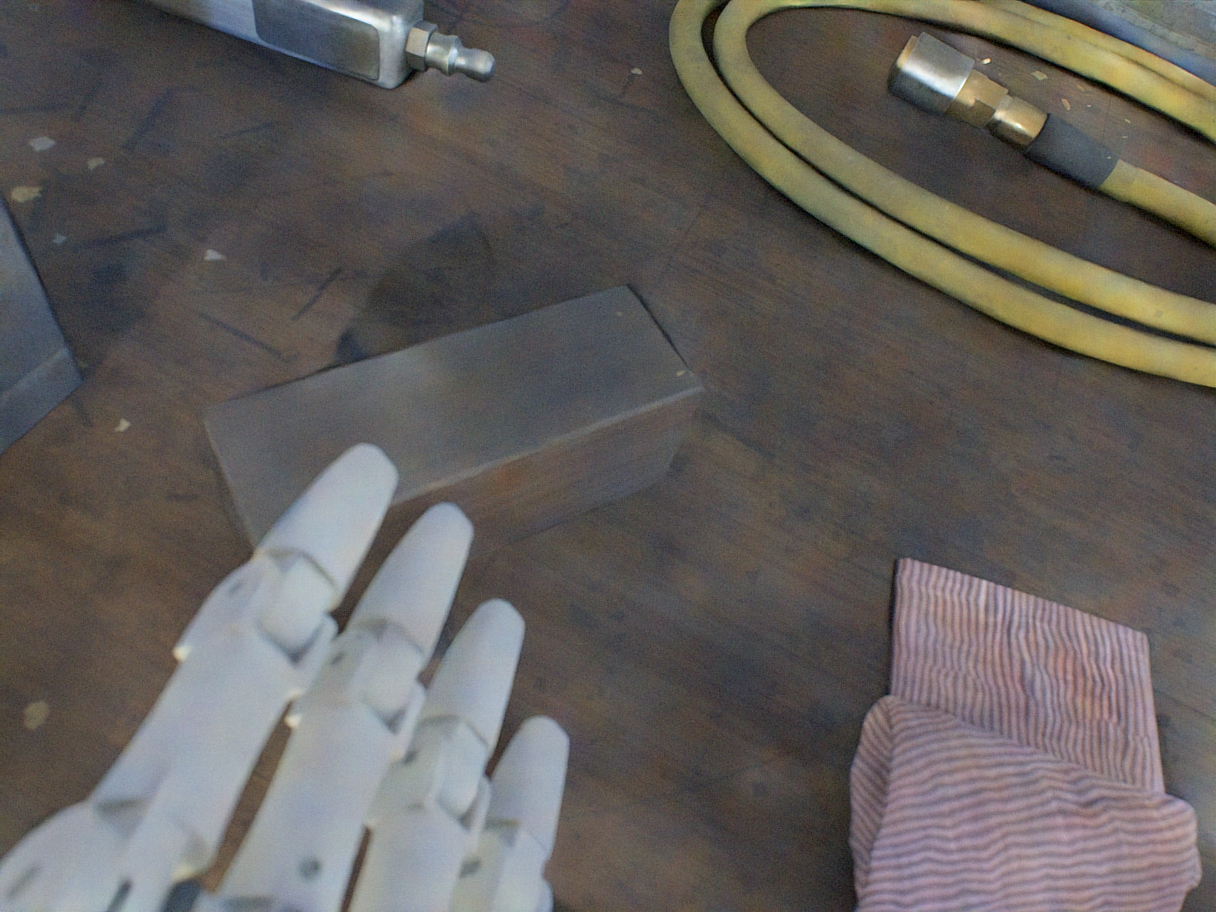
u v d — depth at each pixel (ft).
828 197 1.088
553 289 0.967
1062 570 0.894
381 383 0.674
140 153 0.956
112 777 0.334
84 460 0.753
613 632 0.762
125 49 1.040
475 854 0.461
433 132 1.068
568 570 0.785
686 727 0.729
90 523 0.724
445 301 0.927
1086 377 1.059
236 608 0.397
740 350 0.972
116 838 0.301
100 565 0.707
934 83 1.237
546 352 0.722
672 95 1.206
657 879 0.661
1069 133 1.239
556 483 0.735
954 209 1.055
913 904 0.643
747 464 0.889
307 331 0.871
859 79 1.320
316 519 0.454
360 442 0.642
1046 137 1.239
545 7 1.261
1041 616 0.846
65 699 0.649
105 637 0.678
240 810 0.632
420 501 0.641
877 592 0.837
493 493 0.690
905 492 0.909
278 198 0.960
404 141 1.049
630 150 1.124
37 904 0.275
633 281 0.998
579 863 0.657
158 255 0.886
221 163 0.971
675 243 1.046
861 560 0.853
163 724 0.349
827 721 0.756
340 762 0.406
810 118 1.241
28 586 0.688
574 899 0.643
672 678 0.750
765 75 1.277
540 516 0.771
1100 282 1.038
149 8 1.088
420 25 1.057
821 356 0.992
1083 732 0.786
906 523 0.888
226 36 1.089
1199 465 1.015
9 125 0.941
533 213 1.026
